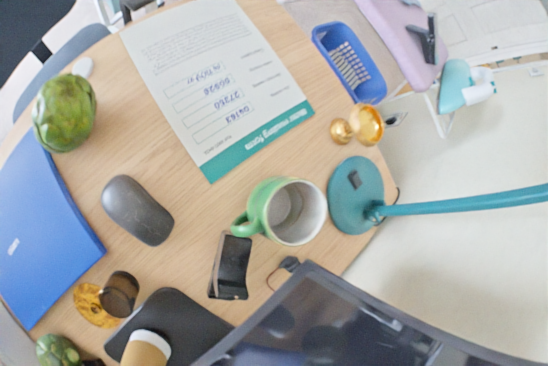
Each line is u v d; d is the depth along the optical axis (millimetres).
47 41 494
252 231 219
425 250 304
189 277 264
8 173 120
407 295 259
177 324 242
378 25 253
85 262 184
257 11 297
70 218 177
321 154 349
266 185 240
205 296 273
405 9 283
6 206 116
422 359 66
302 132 333
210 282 265
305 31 1201
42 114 106
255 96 299
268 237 232
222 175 281
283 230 293
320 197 246
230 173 288
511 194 117
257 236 305
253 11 294
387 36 257
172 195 257
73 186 196
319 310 146
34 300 126
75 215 181
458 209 190
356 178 346
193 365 155
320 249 352
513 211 192
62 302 169
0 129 394
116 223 204
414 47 272
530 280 94
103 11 449
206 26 263
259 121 302
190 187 266
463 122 492
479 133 397
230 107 285
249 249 272
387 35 256
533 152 195
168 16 234
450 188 365
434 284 238
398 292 276
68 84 124
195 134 267
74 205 188
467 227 264
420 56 279
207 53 268
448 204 206
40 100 103
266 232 223
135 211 207
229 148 285
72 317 174
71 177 194
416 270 286
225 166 283
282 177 244
